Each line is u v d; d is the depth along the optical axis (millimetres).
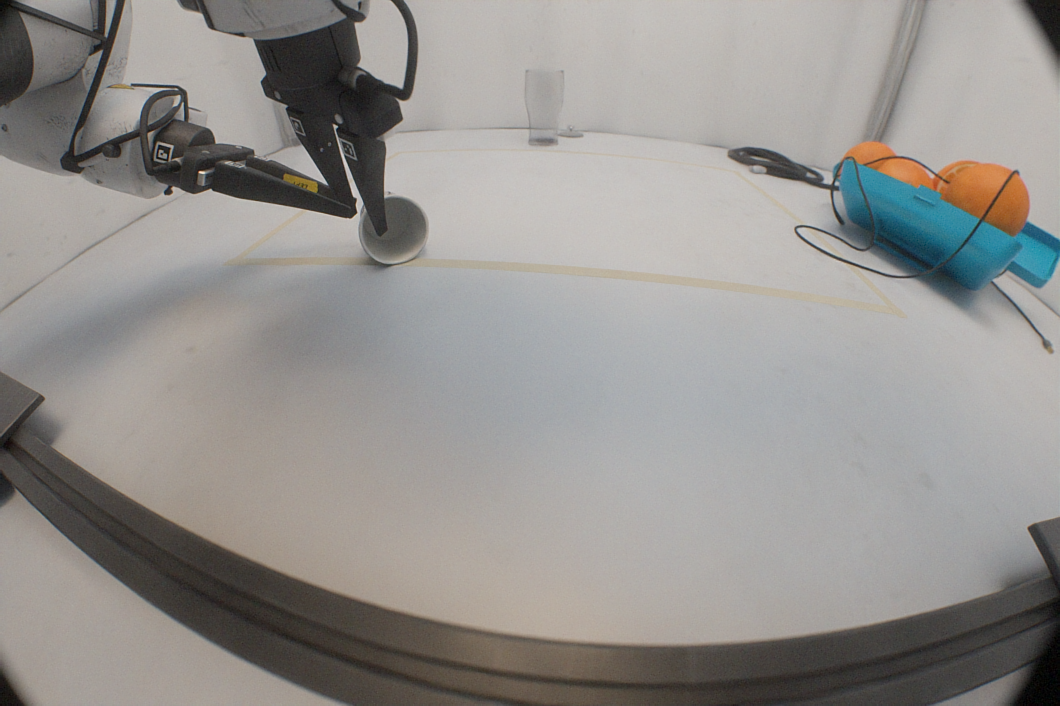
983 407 158
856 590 99
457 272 284
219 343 221
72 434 149
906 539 109
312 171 614
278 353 212
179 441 156
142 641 81
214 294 274
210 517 127
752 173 609
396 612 86
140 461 143
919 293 280
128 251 392
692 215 393
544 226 354
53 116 126
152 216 528
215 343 221
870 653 63
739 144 813
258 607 85
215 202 527
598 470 153
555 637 102
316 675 70
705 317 238
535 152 633
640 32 672
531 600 113
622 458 157
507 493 146
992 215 200
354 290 268
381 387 191
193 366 202
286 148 930
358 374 199
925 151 526
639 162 594
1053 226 263
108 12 117
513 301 252
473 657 77
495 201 413
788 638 74
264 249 340
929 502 119
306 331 229
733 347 214
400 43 759
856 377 189
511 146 681
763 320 236
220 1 89
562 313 241
